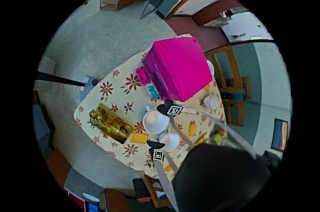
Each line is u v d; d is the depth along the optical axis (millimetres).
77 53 548
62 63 429
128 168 1095
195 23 1268
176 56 138
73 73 595
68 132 624
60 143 504
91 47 640
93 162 824
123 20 713
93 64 722
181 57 142
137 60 285
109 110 265
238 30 1191
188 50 147
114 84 265
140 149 340
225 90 601
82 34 469
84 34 492
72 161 606
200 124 479
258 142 421
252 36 817
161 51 127
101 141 263
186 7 706
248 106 850
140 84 306
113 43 773
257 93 645
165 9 717
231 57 382
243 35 1131
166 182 74
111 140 282
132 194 1190
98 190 802
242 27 896
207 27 1468
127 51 882
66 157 539
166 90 189
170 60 134
